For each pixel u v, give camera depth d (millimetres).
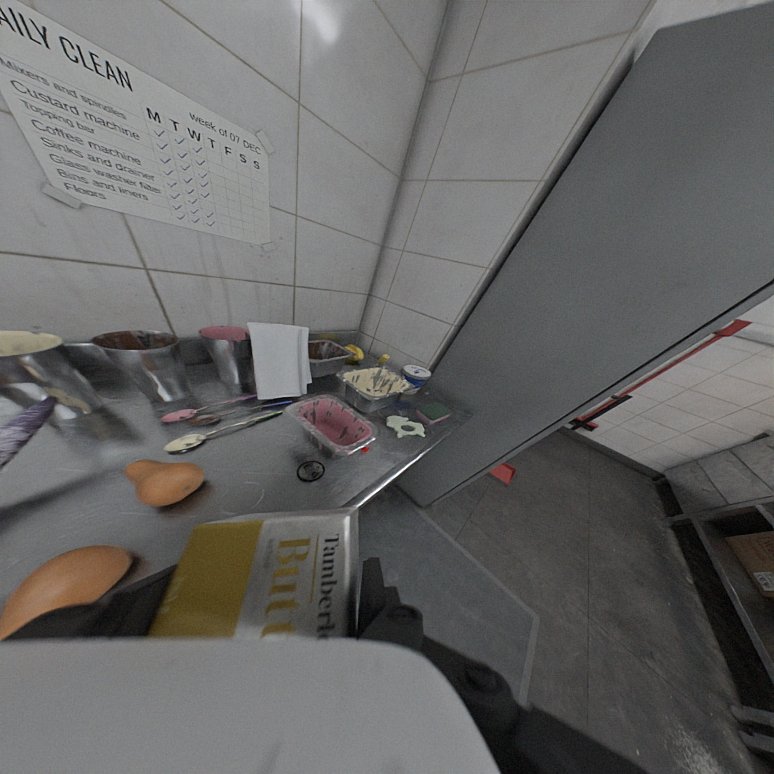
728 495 1322
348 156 490
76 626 51
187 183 372
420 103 506
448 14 432
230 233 453
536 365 572
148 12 265
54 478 292
